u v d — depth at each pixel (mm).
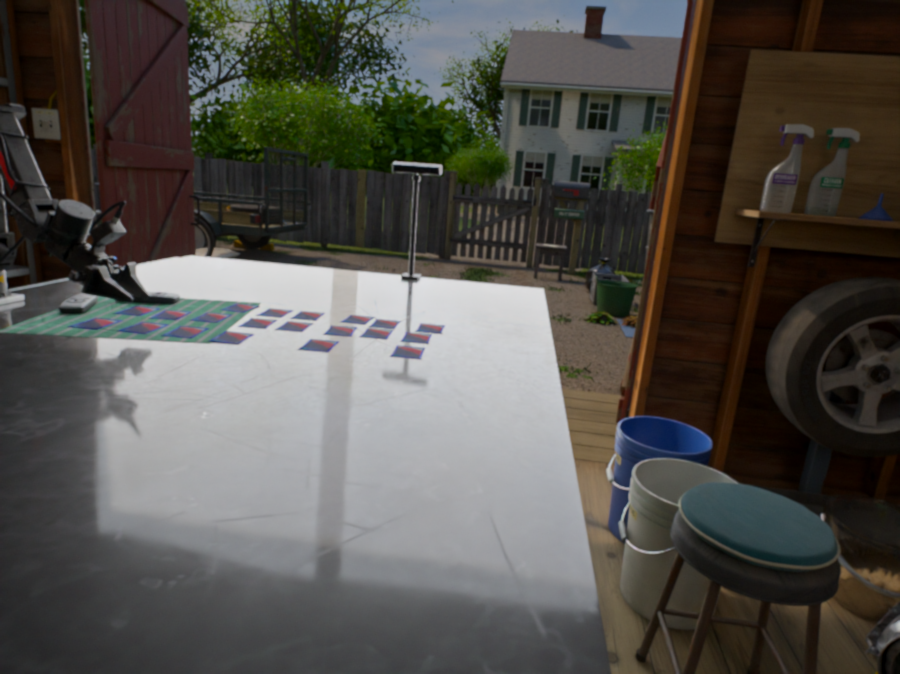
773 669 1459
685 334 2318
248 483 630
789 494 2208
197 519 559
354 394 913
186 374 942
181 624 431
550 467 722
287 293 1630
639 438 2077
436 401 911
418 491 642
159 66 3062
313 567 504
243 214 6861
